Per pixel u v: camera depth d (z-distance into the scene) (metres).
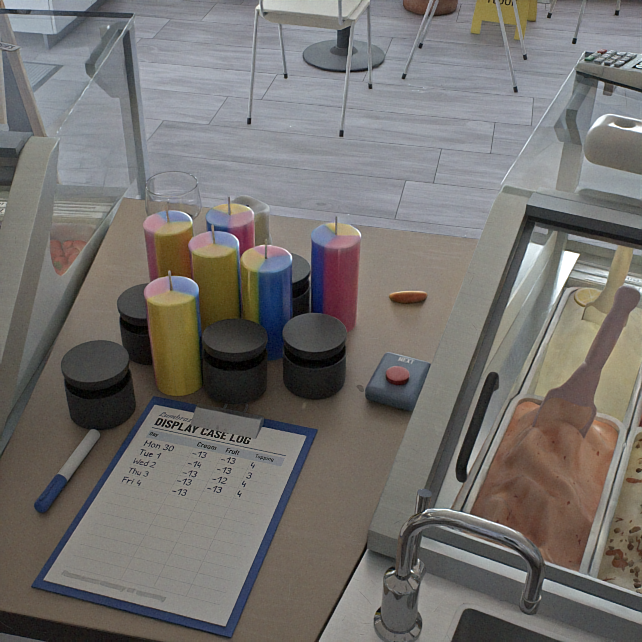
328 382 1.273
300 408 1.273
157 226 1.354
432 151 3.924
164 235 1.337
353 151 3.918
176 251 1.355
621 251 1.440
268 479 1.163
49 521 1.113
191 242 1.321
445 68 4.631
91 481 1.164
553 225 1.227
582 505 1.230
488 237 1.213
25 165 1.325
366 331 1.410
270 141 3.985
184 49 4.799
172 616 1.007
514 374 1.411
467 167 3.814
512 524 1.212
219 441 1.215
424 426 1.107
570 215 1.193
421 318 1.437
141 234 1.622
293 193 3.634
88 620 1.005
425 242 1.609
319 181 3.711
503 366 1.429
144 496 1.139
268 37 4.943
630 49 4.848
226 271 1.312
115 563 1.060
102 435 1.229
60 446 1.212
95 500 1.134
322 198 3.605
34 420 1.250
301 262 1.405
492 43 4.901
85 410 1.214
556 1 5.430
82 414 1.221
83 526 1.102
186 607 1.014
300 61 4.687
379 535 1.058
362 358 1.359
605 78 1.505
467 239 1.618
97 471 1.178
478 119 4.173
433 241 1.612
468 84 4.478
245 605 1.022
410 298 1.460
